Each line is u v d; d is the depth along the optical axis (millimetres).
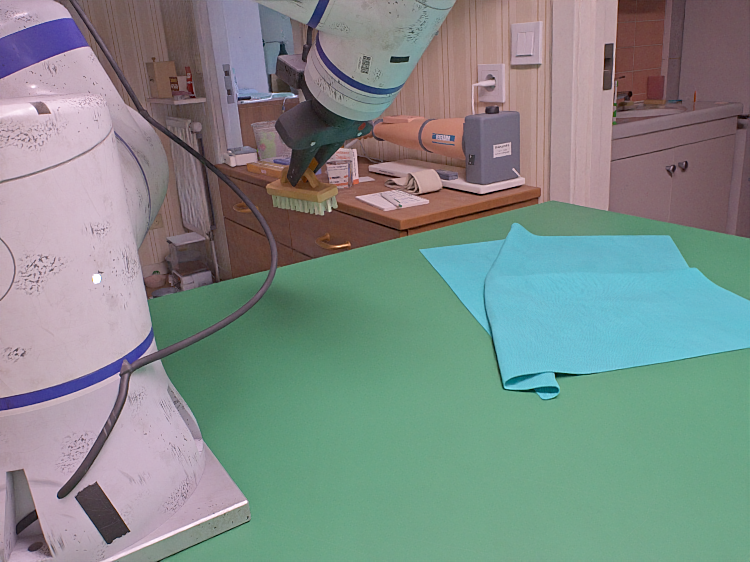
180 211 3690
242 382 688
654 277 868
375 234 1363
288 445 571
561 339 726
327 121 709
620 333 733
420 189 1445
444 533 455
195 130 3116
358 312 848
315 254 1628
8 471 411
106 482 428
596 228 1136
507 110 1489
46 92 531
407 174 1474
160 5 3372
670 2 2937
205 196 3357
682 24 3014
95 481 425
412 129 1602
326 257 1085
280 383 680
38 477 411
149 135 649
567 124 1340
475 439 560
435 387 649
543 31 1352
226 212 2113
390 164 1747
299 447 567
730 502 465
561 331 746
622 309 796
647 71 2997
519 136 1430
